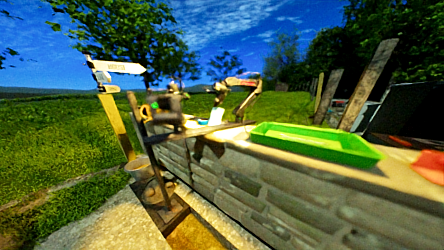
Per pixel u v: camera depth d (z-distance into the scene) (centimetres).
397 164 36.6
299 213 48.0
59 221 82.8
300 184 43.2
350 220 37.0
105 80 80.1
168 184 107.3
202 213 88.7
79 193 106.7
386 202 31.0
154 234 75.1
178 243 79.0
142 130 57.9
